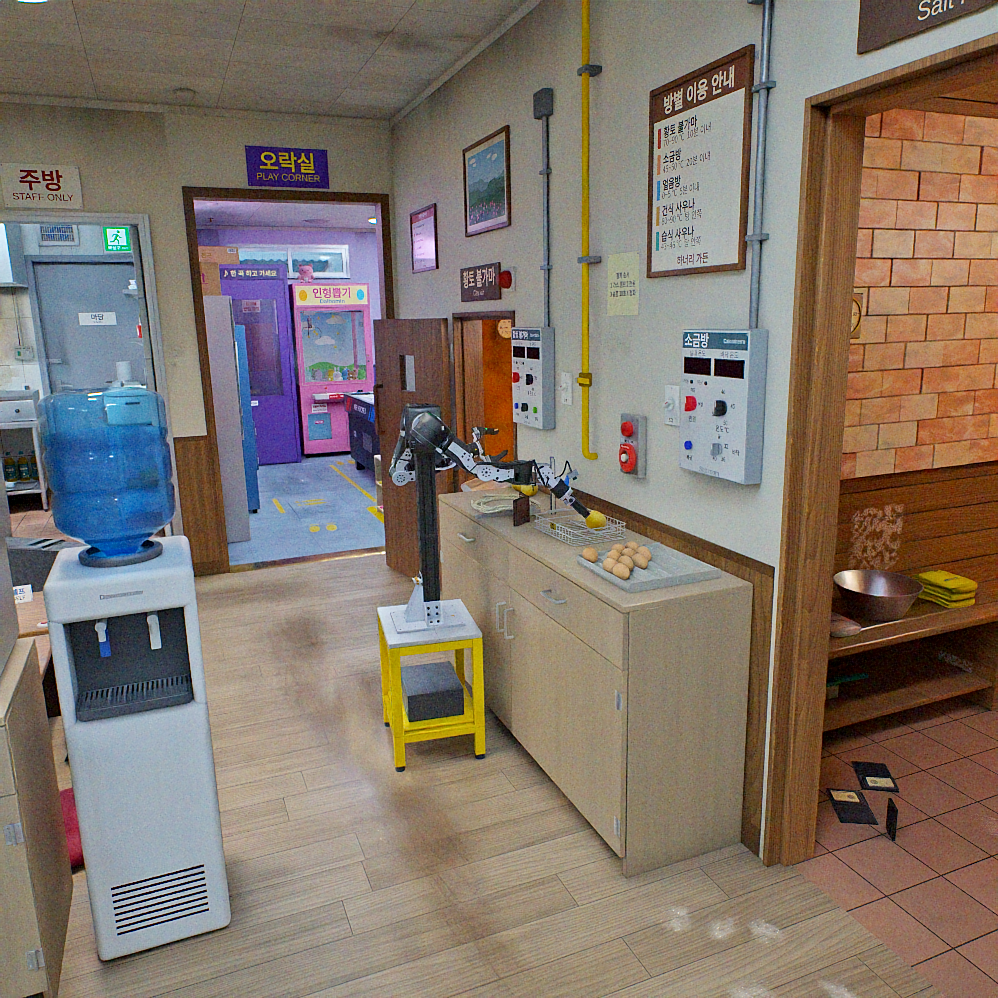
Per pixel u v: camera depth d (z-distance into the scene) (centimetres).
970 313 313.3
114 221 446.4
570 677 240.1
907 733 298.5
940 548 338.4
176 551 199.6
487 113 356.5
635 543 244.5
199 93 426.7
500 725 310.8
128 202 448.2
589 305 290.5
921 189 291.9
